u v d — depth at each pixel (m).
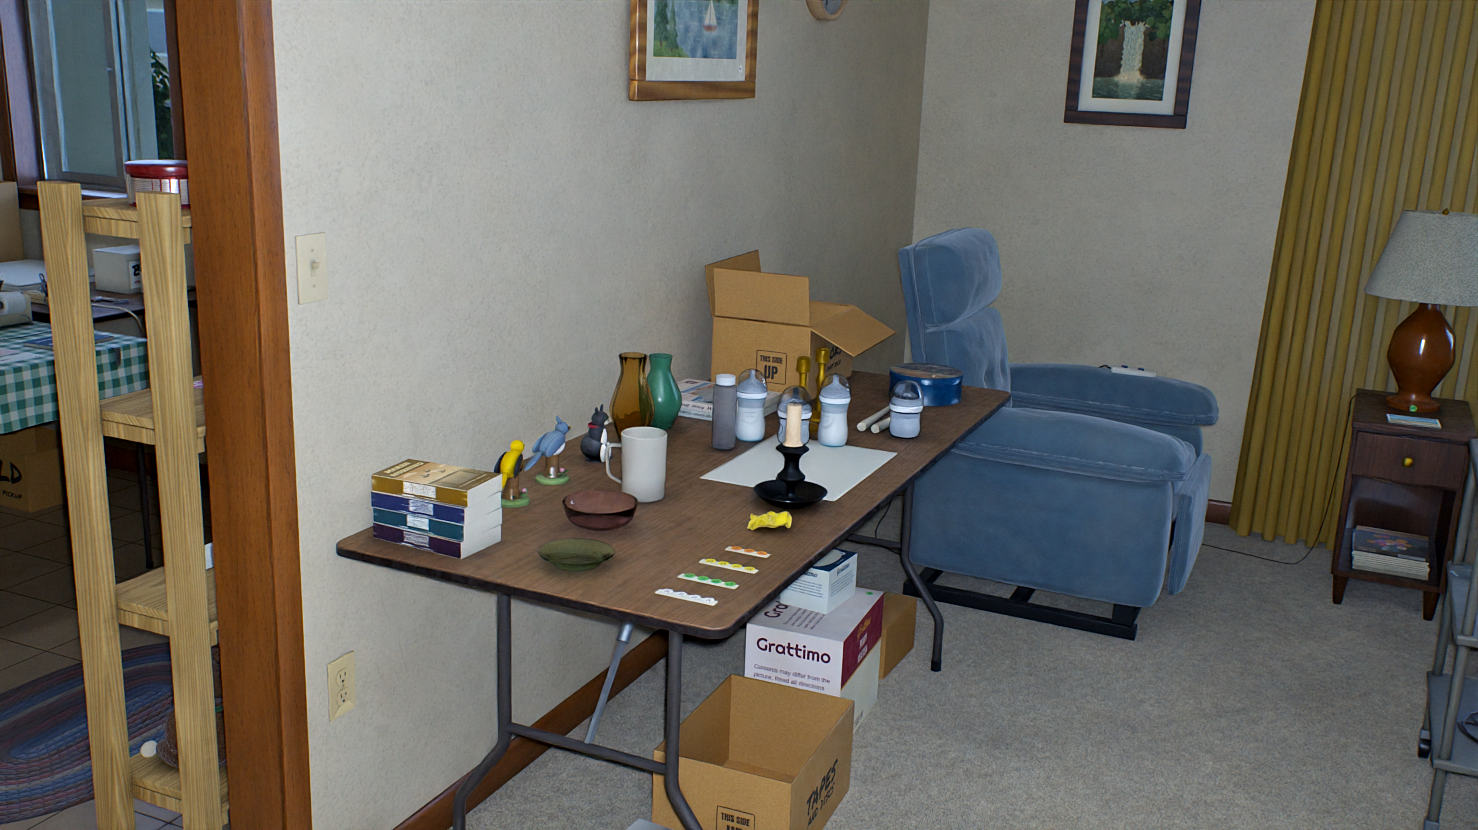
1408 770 3.279
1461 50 4.243
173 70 4.595
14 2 4.929
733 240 3.775
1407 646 3.993
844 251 4.596
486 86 2.643
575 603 2.185
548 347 2.980
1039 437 3.818
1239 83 4.669
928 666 3.727
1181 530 3.889
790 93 3.991
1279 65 4.606
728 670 3.658
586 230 3.056
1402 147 4.370
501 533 2.465
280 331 2.211
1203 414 4.305
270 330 2.193
